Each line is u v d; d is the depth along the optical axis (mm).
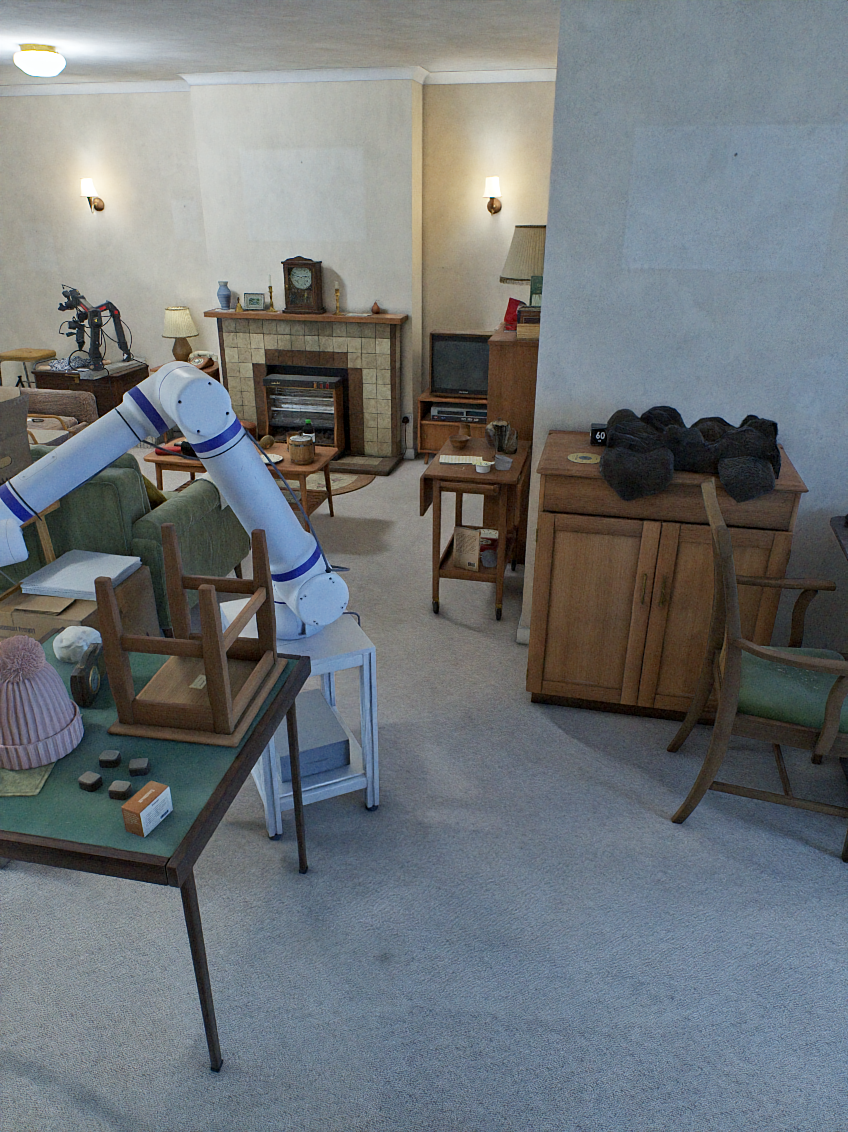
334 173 5329
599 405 3065
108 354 6584
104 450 1933
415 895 2285
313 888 2308
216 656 1705
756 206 2679
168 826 1563
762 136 2595
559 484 2714
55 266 6370
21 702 1669
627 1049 1874
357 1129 1714
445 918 2213
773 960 2092
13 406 2826
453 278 5721
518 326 3845
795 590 3190
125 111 5758
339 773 2535
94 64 4881
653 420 2735
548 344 3015
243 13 3493
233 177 5487
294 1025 1928
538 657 2986
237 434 1923
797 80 2514
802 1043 1888
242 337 5807
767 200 2665
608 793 2674
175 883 1482
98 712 1906
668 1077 1815
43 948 2124
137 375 6324
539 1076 1817
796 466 2994
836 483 2986
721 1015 1952
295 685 2035
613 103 2650
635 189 2739
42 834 1543
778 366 2866
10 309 6617
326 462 4569
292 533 2087
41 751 1702
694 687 2898
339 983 2030
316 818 2566
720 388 2941
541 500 2752
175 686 1972
